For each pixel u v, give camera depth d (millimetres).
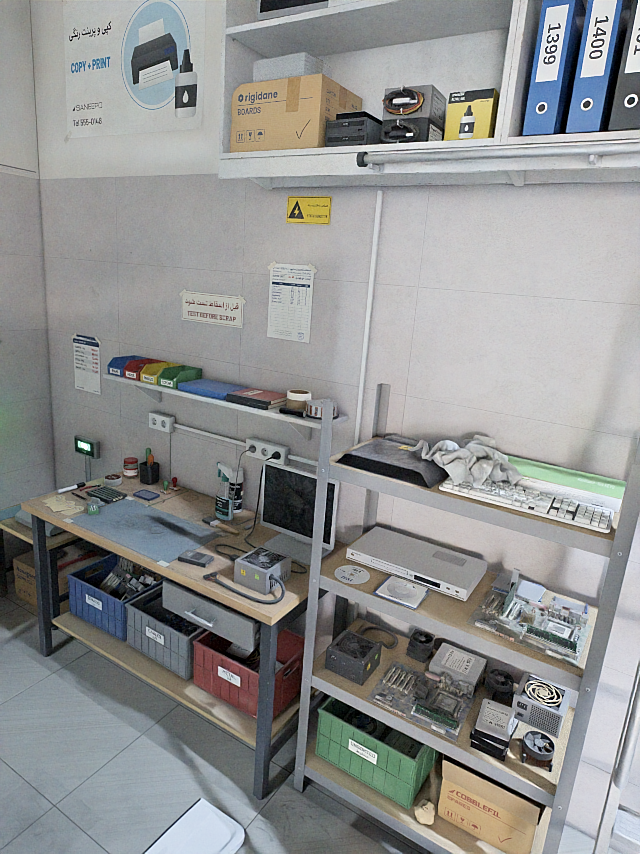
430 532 2123
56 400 3239
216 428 2610
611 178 1588
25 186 2899
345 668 1950
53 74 2754
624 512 1330
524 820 1737
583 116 1362
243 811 2011
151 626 2415
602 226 1642
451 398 1982
